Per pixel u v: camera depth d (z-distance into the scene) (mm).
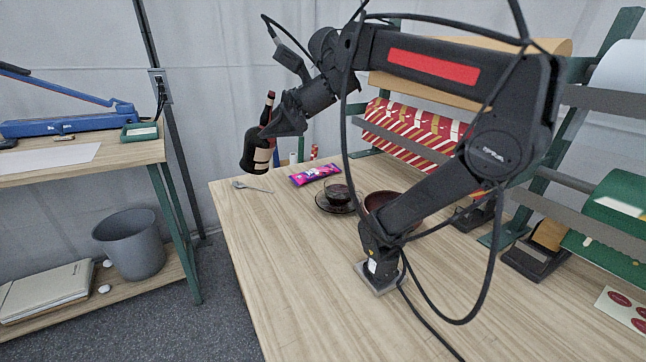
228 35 1396
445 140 669
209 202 1785
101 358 1124
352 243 609
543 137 253
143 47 1243
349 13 1326
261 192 791
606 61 395
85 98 1045
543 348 413
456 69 273
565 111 669
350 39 363
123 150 932
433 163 713
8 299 1160
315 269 536
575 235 476
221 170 1724
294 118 410
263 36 1487
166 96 1246
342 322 438
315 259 561
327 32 423
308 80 443
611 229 409
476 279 529
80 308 1219
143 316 1297
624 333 440
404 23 1045
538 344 418
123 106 1107
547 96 270
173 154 1529
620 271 433
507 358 398
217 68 1441
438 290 502
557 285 524
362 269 523
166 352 1156
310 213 706
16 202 1260
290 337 413
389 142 849
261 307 457
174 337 1214
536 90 213
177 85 1383
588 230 434
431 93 668
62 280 1259
